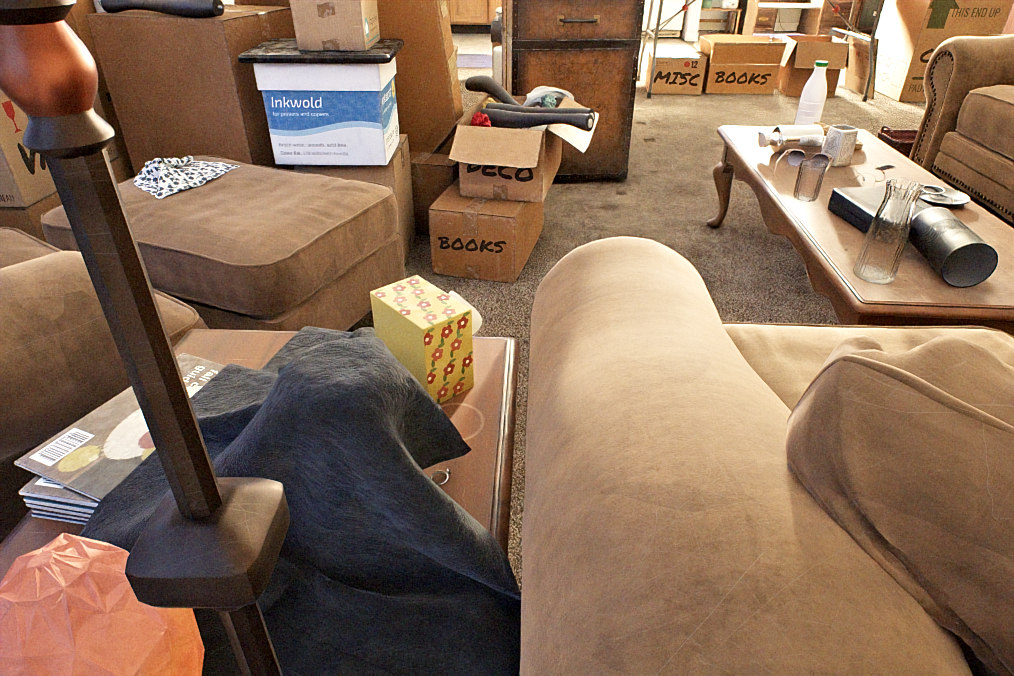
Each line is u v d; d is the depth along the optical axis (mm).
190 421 236
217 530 251
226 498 263
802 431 413
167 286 1529
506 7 2803
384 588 559
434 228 2122
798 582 339
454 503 514
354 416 475
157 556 247
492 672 504
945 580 354
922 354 403
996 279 1365
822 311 2014
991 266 1311
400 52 2238
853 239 1538
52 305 834
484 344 899
